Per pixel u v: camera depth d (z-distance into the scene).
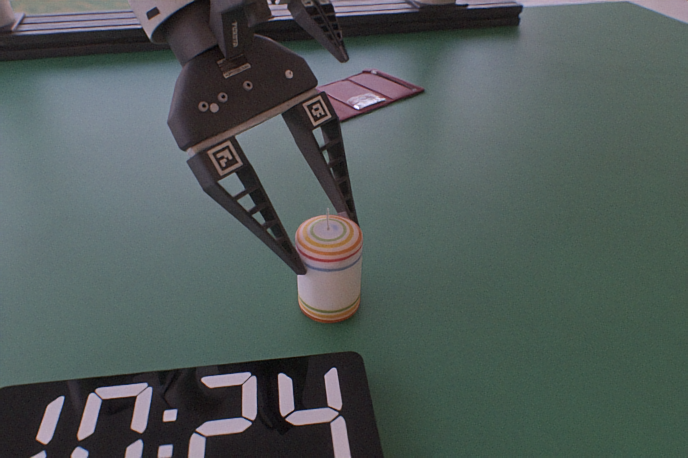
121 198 0.542
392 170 0.598
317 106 0.392
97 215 0.518
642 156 0.635
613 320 0.419
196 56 0.345
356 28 0.971
